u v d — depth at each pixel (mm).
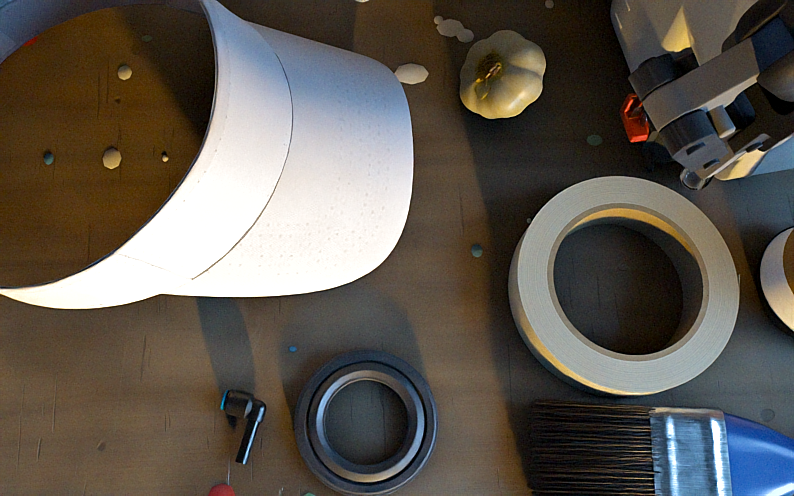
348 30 467
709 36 361
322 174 387
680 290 430
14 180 429
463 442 400
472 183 442
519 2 478
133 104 446
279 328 413
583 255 433
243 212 366
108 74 451
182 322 411
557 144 452
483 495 393
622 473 386
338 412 401
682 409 396
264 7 469
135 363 404
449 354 413
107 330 408
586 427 390
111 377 401
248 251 382
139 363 404
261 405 391
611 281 429
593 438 389
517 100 422
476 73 434
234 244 376
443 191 440
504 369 412
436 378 409
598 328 421
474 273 427
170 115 445
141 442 392
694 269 413
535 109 458
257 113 357
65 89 447
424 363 411
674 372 391
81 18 460
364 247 409
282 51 401
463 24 472
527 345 415
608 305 425
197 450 393
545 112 457
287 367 407
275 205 378
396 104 419
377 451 397
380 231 409
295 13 469
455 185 441
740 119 250
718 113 211
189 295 415
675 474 385
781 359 421
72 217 425
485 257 430
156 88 450
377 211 405
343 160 392
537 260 404
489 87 426
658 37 408
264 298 417
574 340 393
